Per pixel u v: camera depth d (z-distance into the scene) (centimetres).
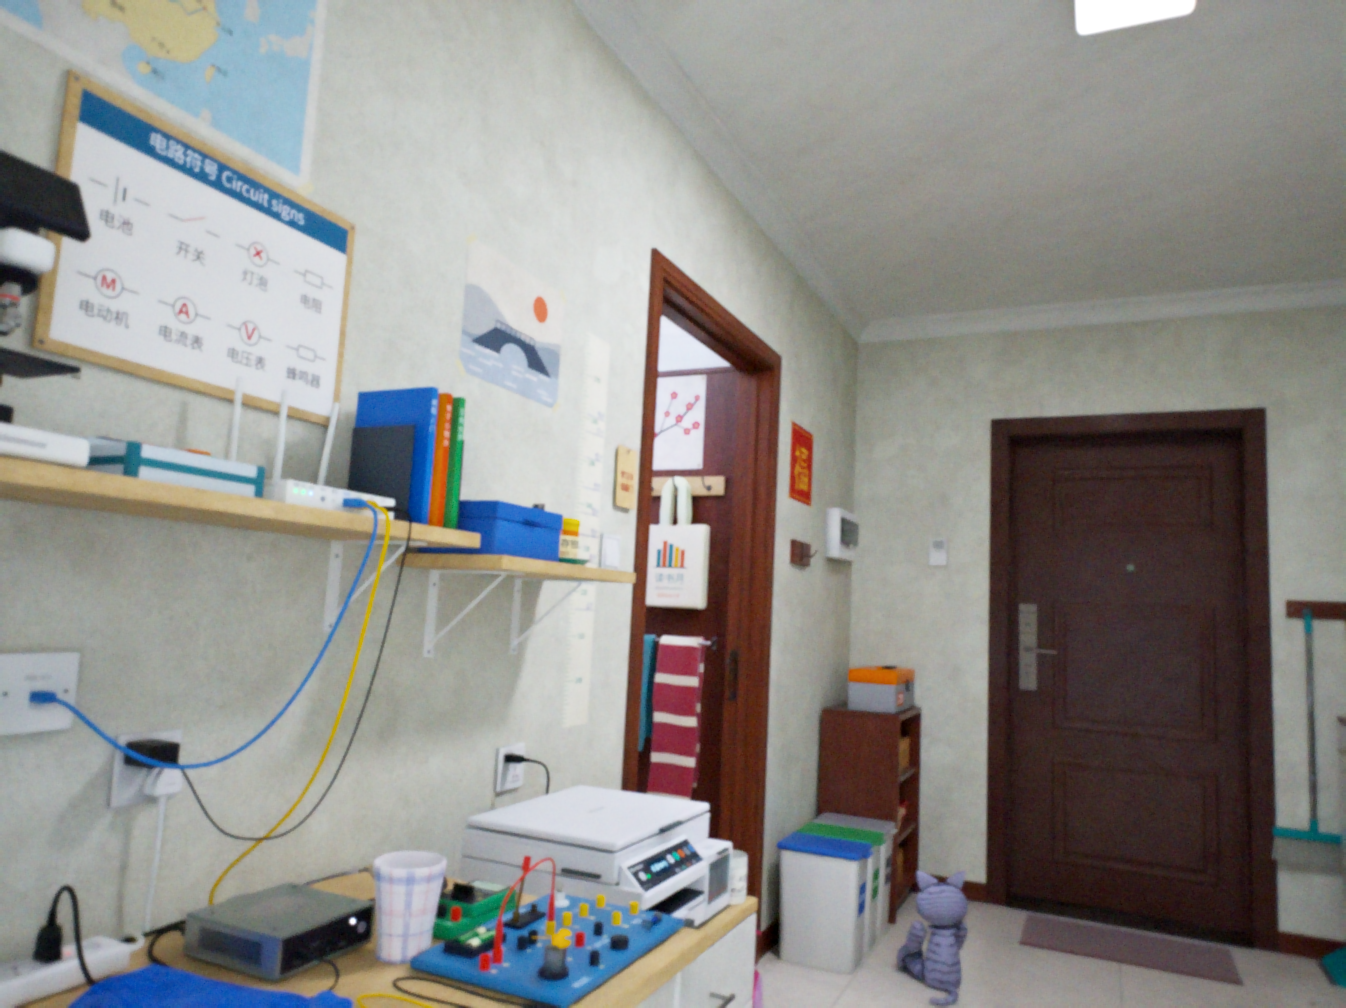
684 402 353.2
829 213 326.9
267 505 107.2
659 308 243.6
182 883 119.1
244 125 128.0
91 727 99.5
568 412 205.5
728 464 342.3
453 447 142.9
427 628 161.7
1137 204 308.3
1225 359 381.4
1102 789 395.2
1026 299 401.8
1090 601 406.8
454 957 105.9
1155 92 244.5
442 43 166.7
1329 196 296.2
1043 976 312.7
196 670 121.1
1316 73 232.9
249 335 127.9
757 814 313.6
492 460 179.9
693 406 351.3
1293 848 348.3
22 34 101.7
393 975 103.9
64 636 105.7
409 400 139.2
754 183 301.2
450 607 168.2
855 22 222.1
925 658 416.9
